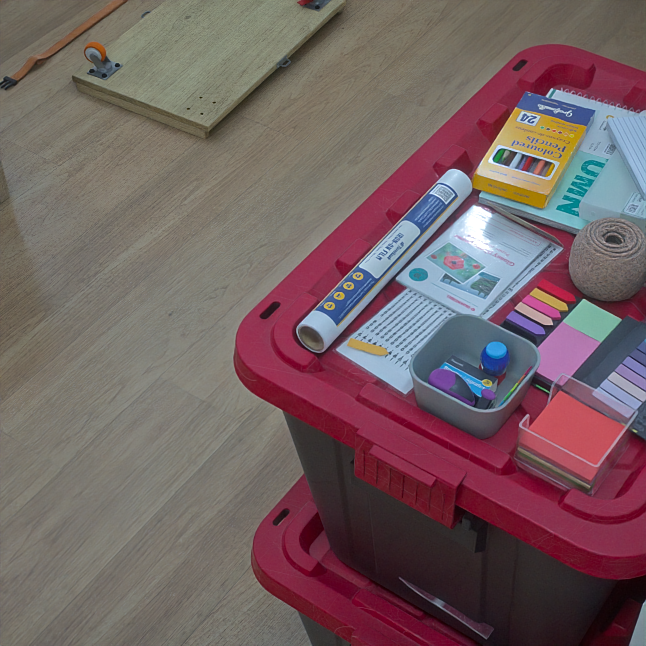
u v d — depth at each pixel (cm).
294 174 266.2
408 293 134.5
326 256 136.9
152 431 217.8
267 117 280.2
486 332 124.9
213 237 252.6
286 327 128.4
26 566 198.9
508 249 138.4
